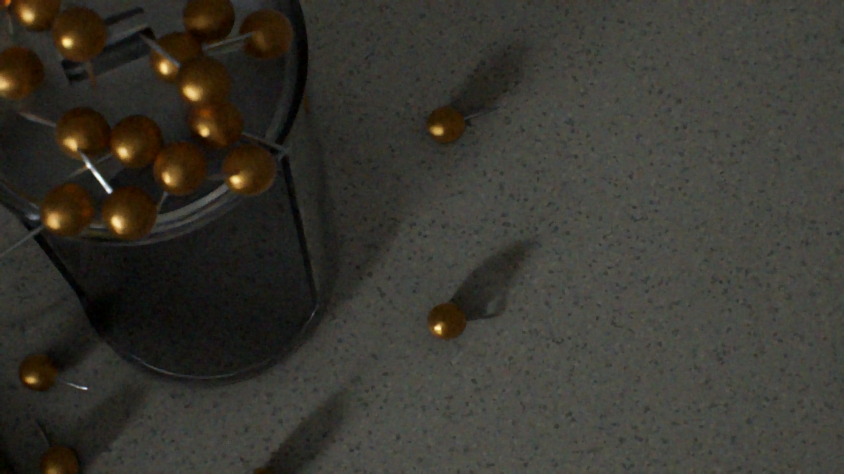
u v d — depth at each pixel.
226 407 0.576
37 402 0.576
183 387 0.577
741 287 0.582
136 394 0.577
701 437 0.573
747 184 0.589
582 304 0.581
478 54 0.598
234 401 0.576
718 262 0.584
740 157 0.591
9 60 0.408
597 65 0.597
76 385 0.567
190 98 0.401
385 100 0.595
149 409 0.576
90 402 0.576
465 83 0.596
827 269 0.583
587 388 0.576
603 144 0.592
